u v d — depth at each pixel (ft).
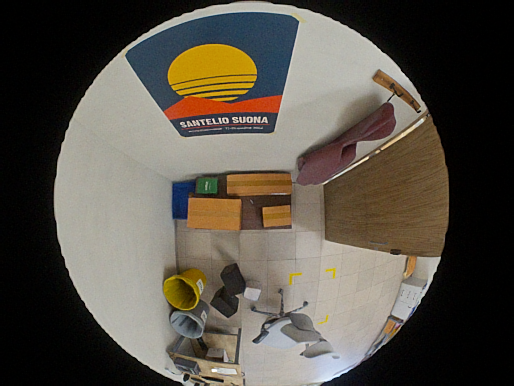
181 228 6.343
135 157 3.362
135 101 1.501
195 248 6.241
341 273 6.088
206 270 6.124
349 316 5.718
